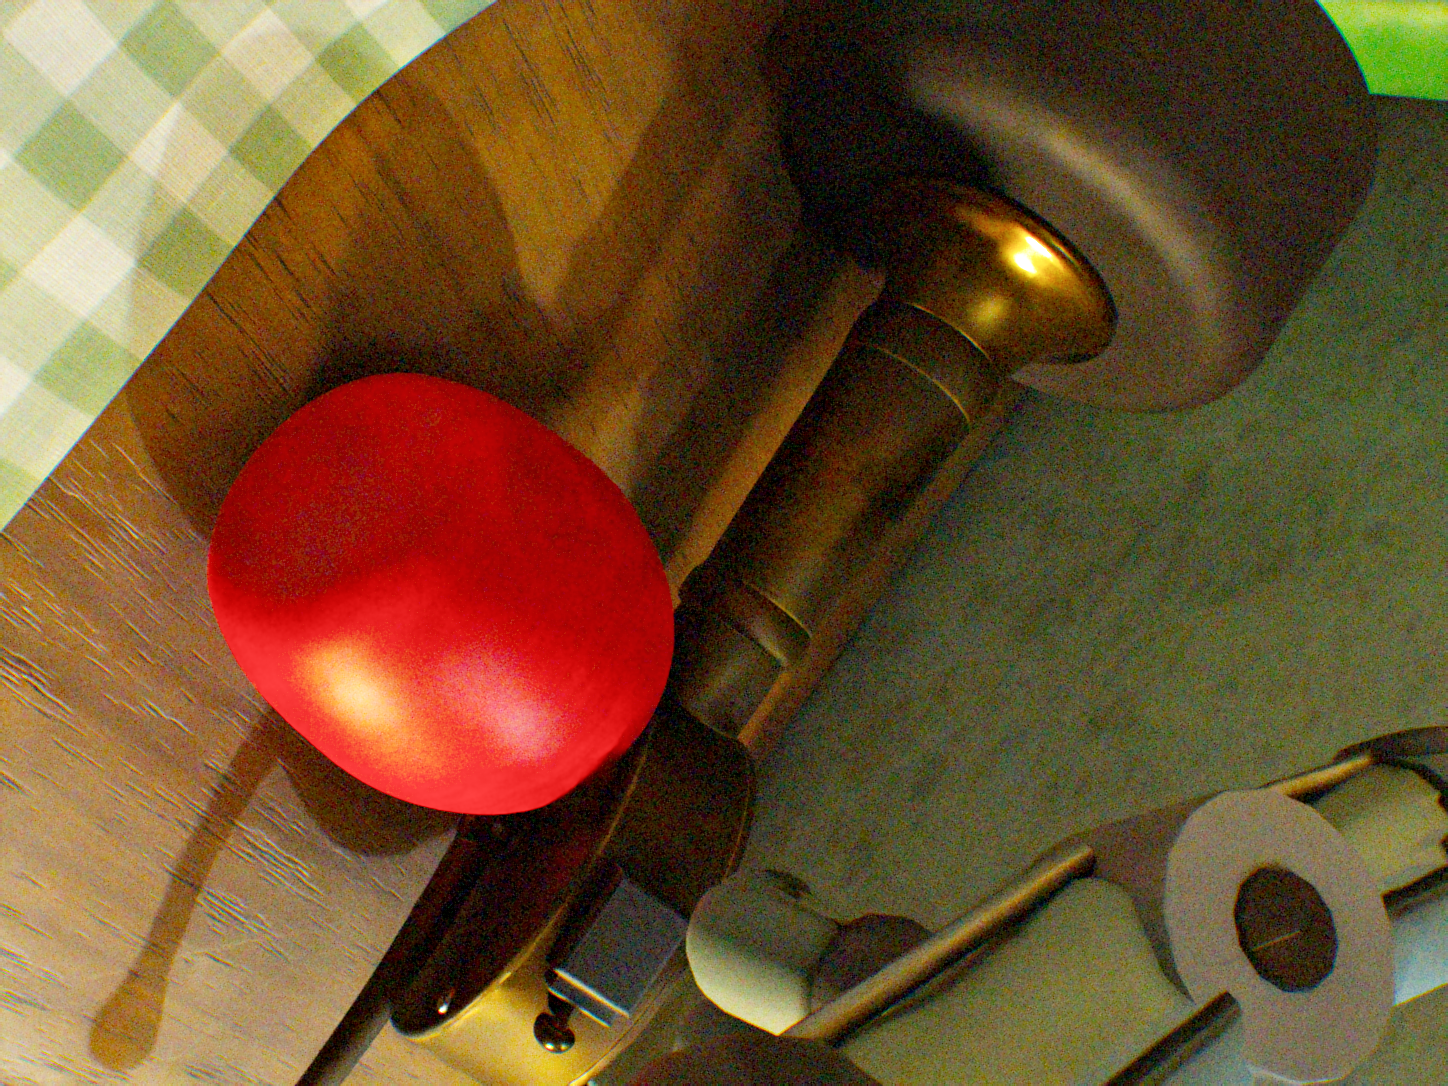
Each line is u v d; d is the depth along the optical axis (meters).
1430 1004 0.247
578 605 0.170
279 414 0.191
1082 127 0.192
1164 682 0.307
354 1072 0.246
